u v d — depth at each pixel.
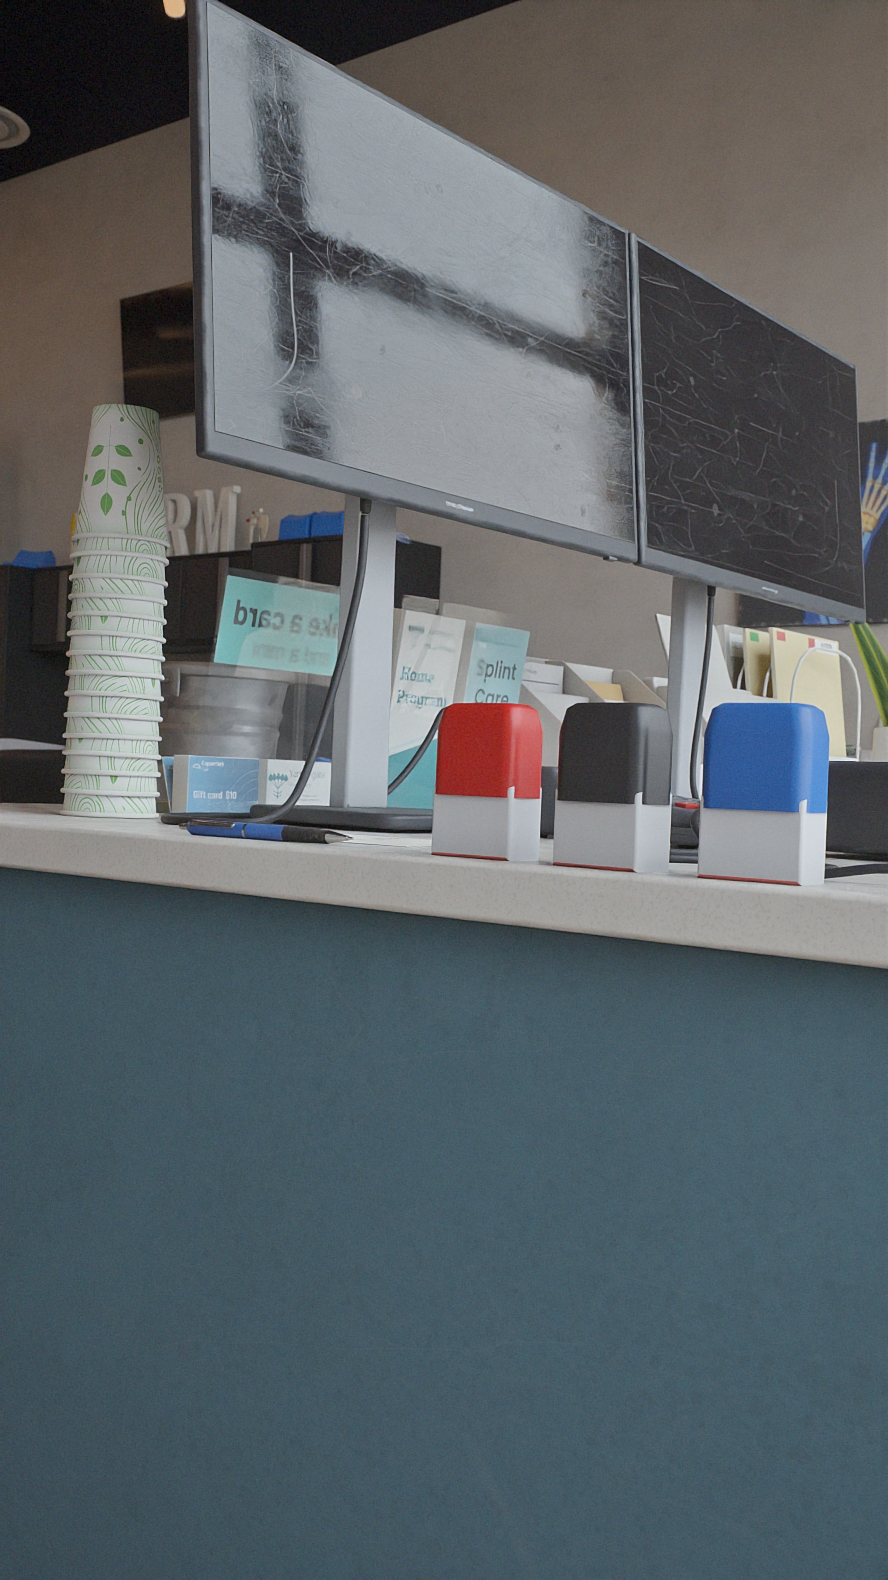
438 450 1.235
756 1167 0.722
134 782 1.239
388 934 0.869
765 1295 0.718
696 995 0.745
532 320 1.346
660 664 6.181
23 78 8.971
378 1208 0.868
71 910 1.048
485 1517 0.816
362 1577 0.868
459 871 0.813
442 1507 0.834
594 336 1.422
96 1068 1.027
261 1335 0.924
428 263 1.239
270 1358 0.918
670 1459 0.747
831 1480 0.696
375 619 1.309
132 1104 1.003
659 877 0.739
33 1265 1.063
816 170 5.815
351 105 1.177
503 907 0.794
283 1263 0.914
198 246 1.055
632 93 6.340
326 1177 0.894
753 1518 0.719
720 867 0.731
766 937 0.700
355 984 0.884
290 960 0.917
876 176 5.665
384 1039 0.869
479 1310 0.822
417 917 0.856
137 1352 0.993
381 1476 0.862
